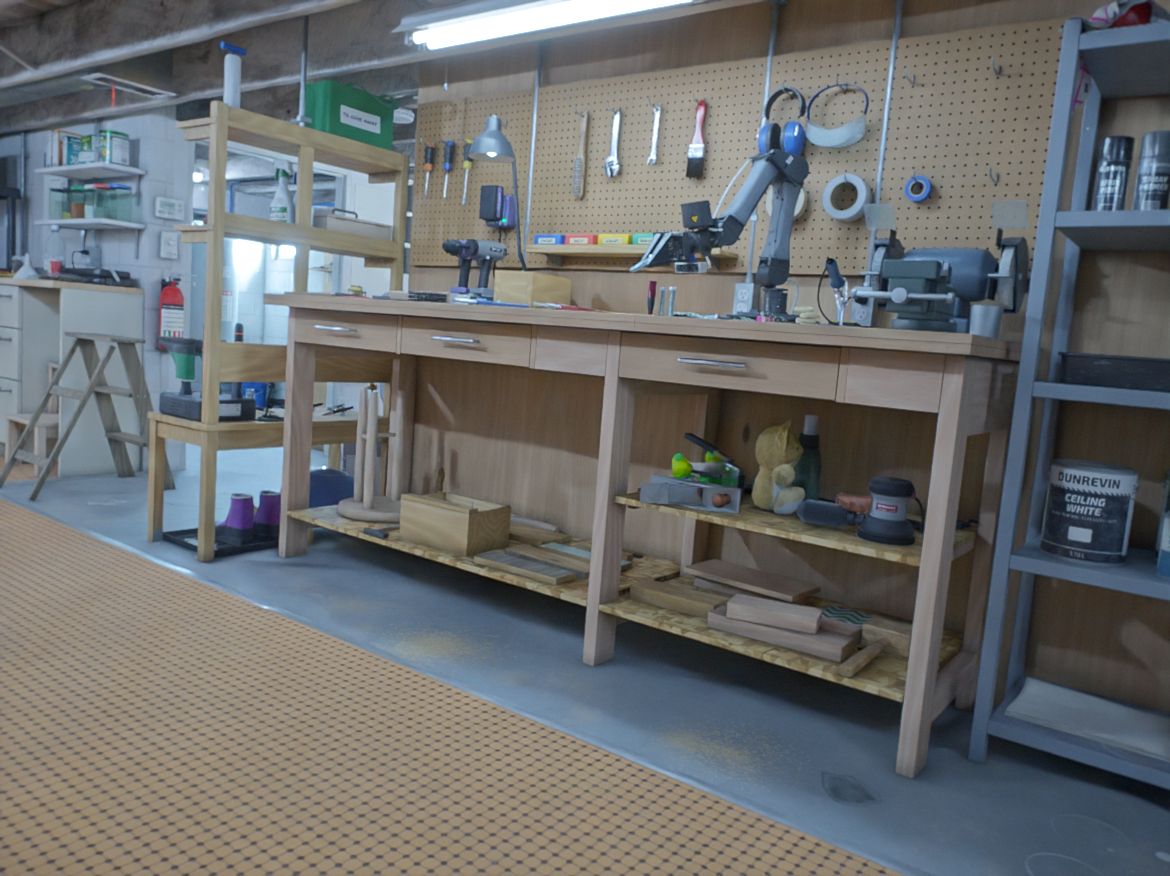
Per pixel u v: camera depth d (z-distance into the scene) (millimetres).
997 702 2218
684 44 2668
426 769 1666
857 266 2355
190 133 2869
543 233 2989
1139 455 2015
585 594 2326
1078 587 2100
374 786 1591
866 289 2321
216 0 2815
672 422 2749
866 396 1817
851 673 1863
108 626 2267
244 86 3530
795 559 2524
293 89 4073
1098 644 2080
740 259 2558
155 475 3088
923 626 1768
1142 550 1992
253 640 2249
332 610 2544
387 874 1341
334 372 3241
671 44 2695
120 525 3316
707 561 2569
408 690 2017
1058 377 2073
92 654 2081
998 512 2129
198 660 2094
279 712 1855
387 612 2565
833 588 2461
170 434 3022
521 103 3022
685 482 2163
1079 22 1722
